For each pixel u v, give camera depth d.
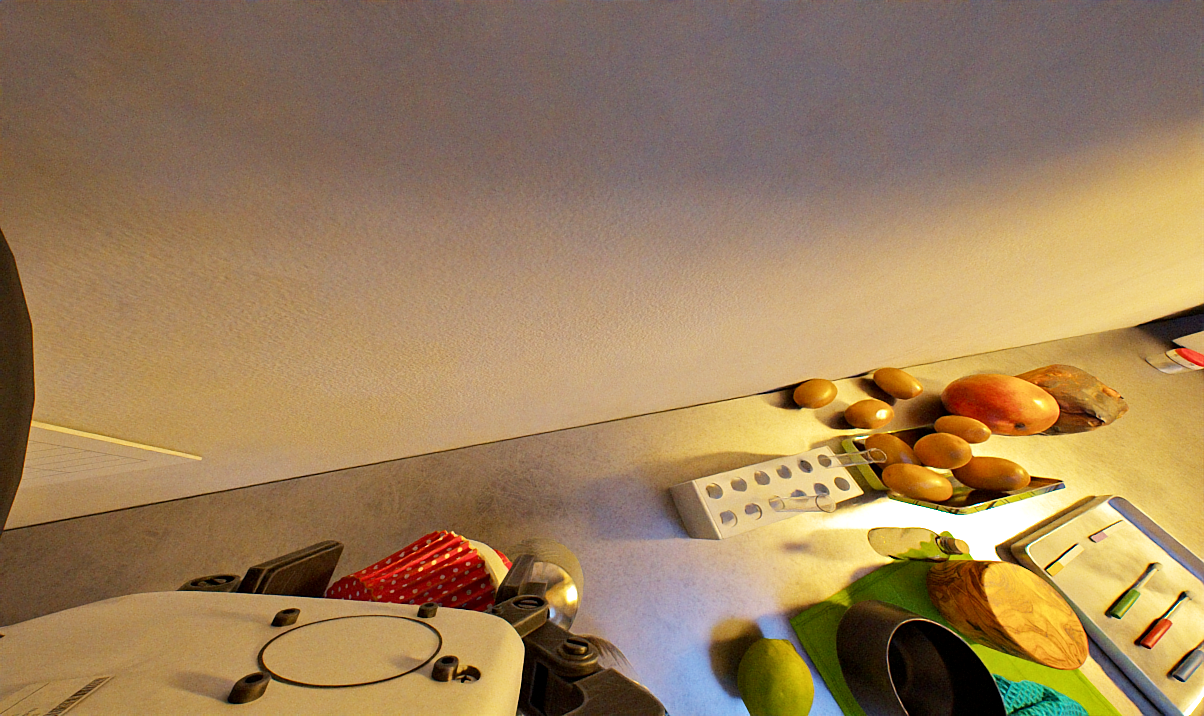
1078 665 0.314
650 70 0.095
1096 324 0.760
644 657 0.321
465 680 0.062
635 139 0.112
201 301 0.130
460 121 0.095
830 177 0.149
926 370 0.669
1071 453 0.587
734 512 0.357
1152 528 0.500
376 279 0.141
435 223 0.123
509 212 0.126
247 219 0.106
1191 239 0.353
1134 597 0.427
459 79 0.086
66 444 0.192
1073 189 0.206
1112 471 0.575
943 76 0.117
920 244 0.224
